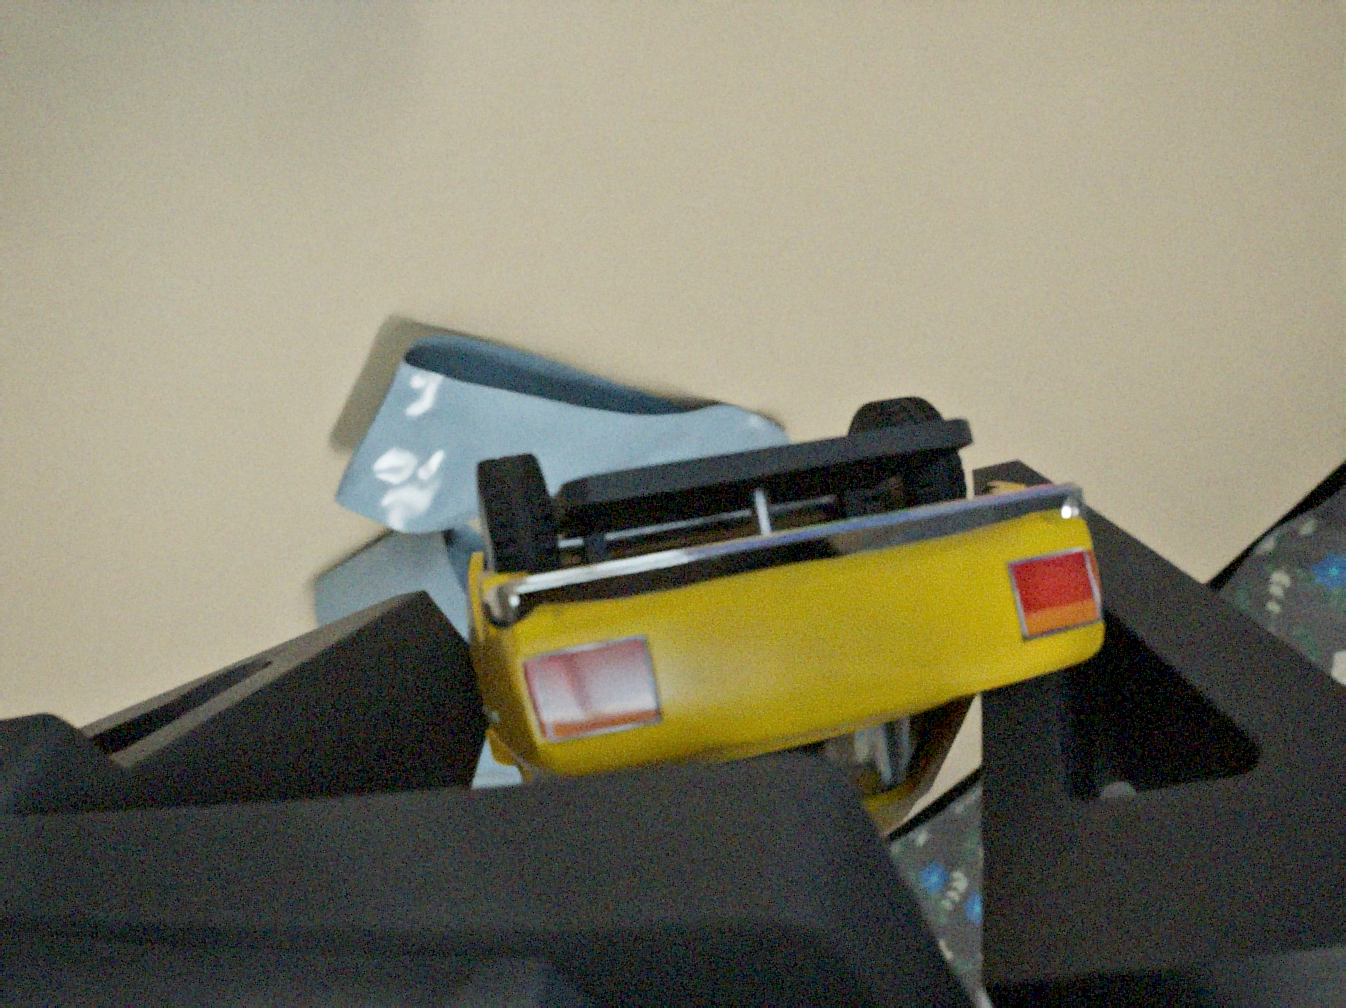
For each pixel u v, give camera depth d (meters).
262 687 0.087
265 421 0.323
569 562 0.079
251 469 0.336
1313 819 0.050
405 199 0.279
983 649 0.058
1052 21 0.283
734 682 0.056
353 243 0.285
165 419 0.312
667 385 0.356
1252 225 0.367
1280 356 0.436
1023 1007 0.054
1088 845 0.056
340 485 0.320
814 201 0.313
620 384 0.349
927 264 0.344
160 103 0.239
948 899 0.726
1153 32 0.292
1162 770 0.074
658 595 0.057
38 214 0.251
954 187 0.322
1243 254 0.378
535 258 0.304
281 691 0.089
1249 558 0.578
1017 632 0.059
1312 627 0.534
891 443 0.063
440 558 0.350
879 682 0.057
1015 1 0.275
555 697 0.055
